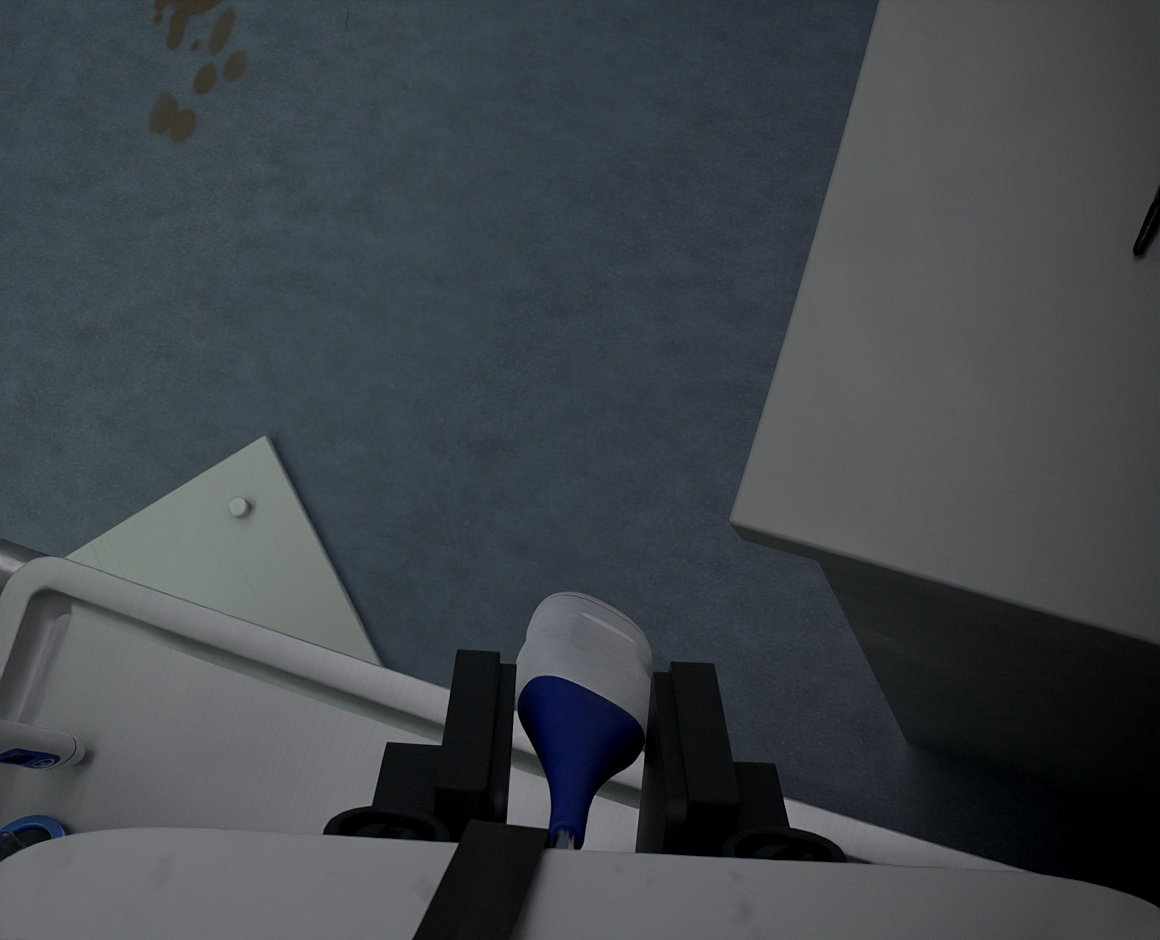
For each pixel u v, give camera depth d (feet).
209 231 5.827
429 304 5.506
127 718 2.152
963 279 2.046
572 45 5.566
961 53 2.113
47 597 2.213
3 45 6.305
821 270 2.107
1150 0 2.045
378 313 5.555
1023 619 2.012
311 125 5.801
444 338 5.462
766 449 2.076
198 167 5.902
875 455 2.031
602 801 1.939
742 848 0.569
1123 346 1.961
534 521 5.224
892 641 2.738
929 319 2.048
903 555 1.992
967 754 4.426
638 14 5.518
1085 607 1.906
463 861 0.445
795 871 0.449
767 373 5.101
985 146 2.075
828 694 4.816
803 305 2.104
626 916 0.426
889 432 2.032
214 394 5.672
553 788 0.603
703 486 5.082
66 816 2.145
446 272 5.514
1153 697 2.378
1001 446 1.983
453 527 5.301
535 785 1.969
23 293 6.006
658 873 0.448
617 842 1.922
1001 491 1.971
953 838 4.600
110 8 6.189
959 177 2.077
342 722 2.062
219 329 5.724
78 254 5.972
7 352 5.968
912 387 2.036
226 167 5.867
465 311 5.461
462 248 5.516
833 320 2.087
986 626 2.270
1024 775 4.500
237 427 5.616
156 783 2.118
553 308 5.369
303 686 2.084
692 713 0.645
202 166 5.898
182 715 2.129
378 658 5.245
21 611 2.191
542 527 5.211
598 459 5.206
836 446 2.049
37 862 0.454
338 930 0.420
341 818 0.581
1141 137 2.011
